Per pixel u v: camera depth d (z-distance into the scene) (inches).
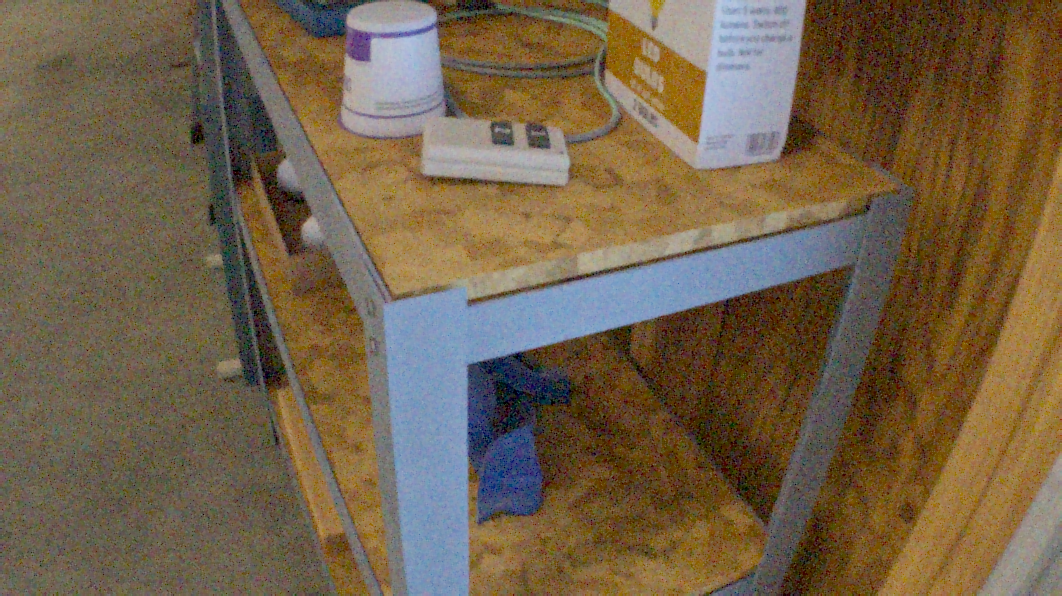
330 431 30.19
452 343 15.38
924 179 23.08
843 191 18.50
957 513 19.31
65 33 132.58
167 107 101.99
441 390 15.85
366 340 16.30
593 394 32.42
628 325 42.43
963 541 19.15
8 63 120.92
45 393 57.13
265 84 24.86
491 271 15.31
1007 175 20.03
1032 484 16.78
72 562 44.70
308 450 46.21
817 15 25.77
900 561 21.60
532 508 27.26
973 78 20.42
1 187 84.20
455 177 17.73
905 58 22.68
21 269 70.70
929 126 22.43
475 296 15.40
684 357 34.60
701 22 17.40
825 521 30.21
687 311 33.26
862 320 20.47
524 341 16.22
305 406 31.28
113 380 59.07
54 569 43.99
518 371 30.91
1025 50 18.44
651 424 31.10
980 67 20.08
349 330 35.15
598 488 28.41
